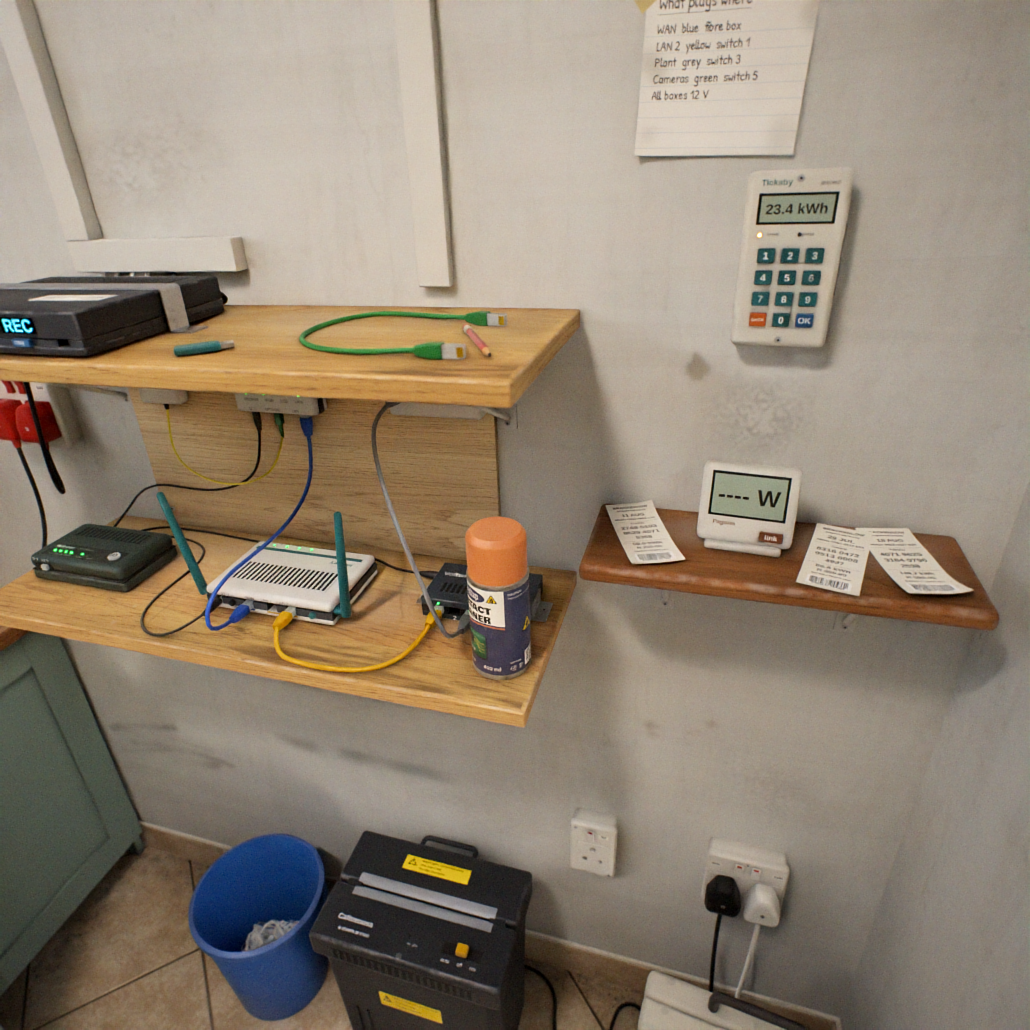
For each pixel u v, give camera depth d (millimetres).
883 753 920
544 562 940
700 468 813
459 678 746
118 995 1359
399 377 552
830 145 632
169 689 1340
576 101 676
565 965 1359
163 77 786
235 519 1059
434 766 1208
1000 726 720
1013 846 671
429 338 667
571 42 654
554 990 1326
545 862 1241
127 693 1391
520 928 1108
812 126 629
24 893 1333
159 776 1504
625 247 725
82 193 871
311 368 588
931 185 623
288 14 716
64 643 1376
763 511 727
